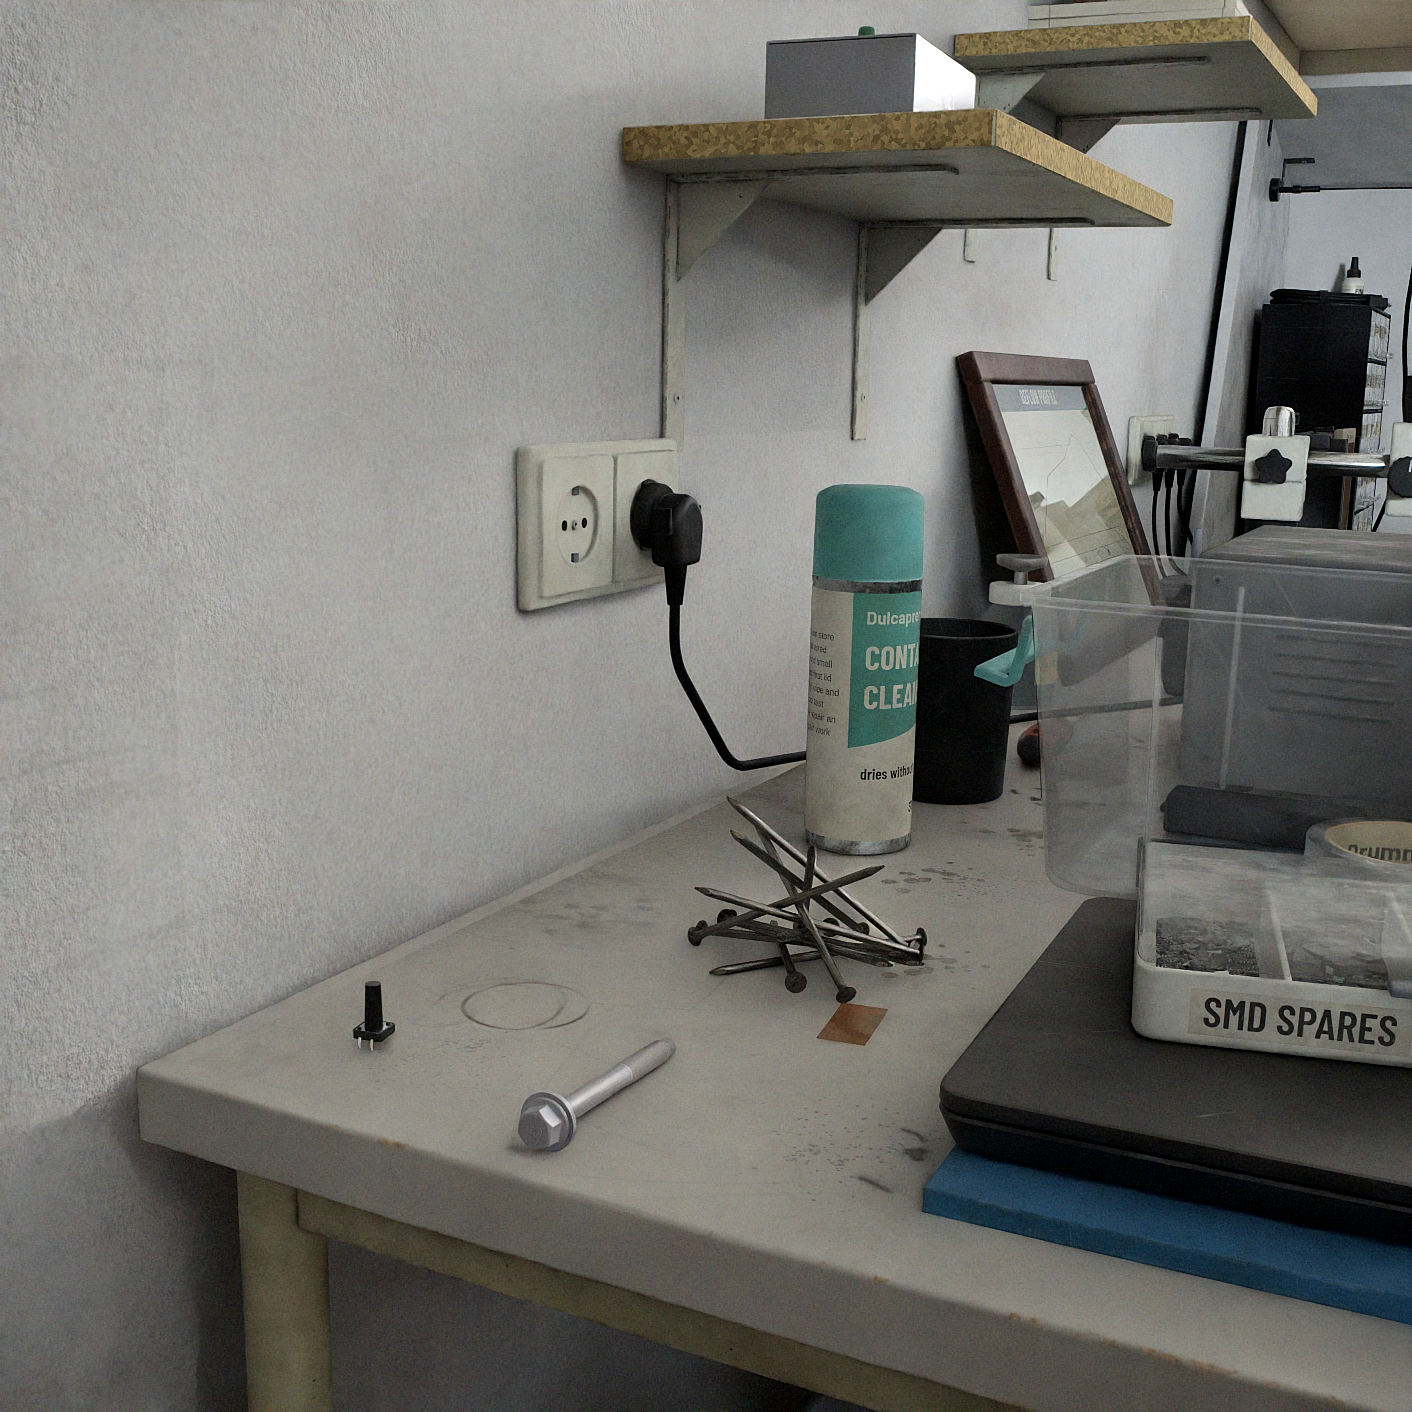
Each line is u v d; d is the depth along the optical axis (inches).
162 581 23.45
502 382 30.49
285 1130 21.71
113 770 23.00
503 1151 20.72
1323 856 29.15
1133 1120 19.27
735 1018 25.23
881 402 47.60
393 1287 30.44
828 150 31.21
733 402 39.09
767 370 40.57
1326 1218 18.32
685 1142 21.09
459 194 28.68
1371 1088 20.24
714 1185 19.98
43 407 21.24
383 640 28.16
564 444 32.15
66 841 22.37
